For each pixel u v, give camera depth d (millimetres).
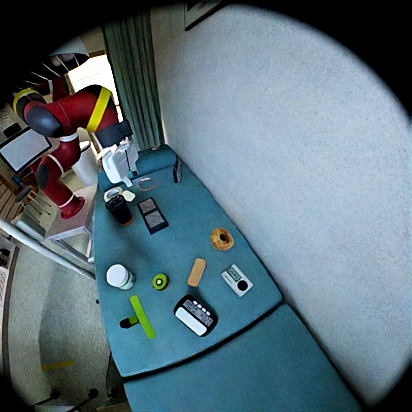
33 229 275
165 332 354
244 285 417
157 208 558
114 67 417
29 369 455
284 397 207
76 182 1811
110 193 649
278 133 249
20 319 671
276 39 98
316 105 141
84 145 1052
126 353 309
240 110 303
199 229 545
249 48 148
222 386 257
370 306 164
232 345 334
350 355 207
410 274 88
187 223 559
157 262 470
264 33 100
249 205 488
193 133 624
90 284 980
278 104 203
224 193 621
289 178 287
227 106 334
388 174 94
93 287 970
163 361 308
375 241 145
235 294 419
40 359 544
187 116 588
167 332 354
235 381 263
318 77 104
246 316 382
